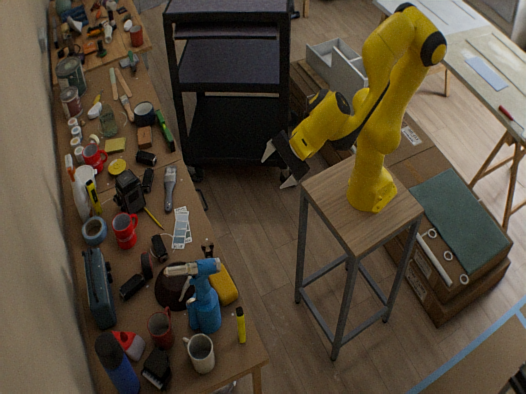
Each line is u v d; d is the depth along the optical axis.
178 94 2.481
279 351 2.234
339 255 2.576
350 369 2.158
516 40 3.652
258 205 2.815
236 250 2.616
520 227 2.645
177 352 1.418
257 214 2.772
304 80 3.159
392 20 1.254
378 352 2.205
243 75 2.476
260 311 2.375
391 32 1.248
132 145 2.018
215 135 2.914
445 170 2.603
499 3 3.554
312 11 4.327
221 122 2.990
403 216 1.729
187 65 2.559
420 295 2.341
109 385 1.342
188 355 1.412
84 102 2.242
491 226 2.334
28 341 0.834
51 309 1.132
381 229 1.694
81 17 2.835
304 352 2.226
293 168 1.364
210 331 1.449
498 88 2.347
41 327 0.972
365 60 1.302
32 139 1.505
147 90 2.271
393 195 1.783
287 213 2.771
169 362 1.354
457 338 2.216
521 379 1.510
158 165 1.934
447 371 2.107
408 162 2.654
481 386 2.034
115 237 1.703
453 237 2.301
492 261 2.225
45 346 0.953
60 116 2.183
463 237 2.298
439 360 2.150
